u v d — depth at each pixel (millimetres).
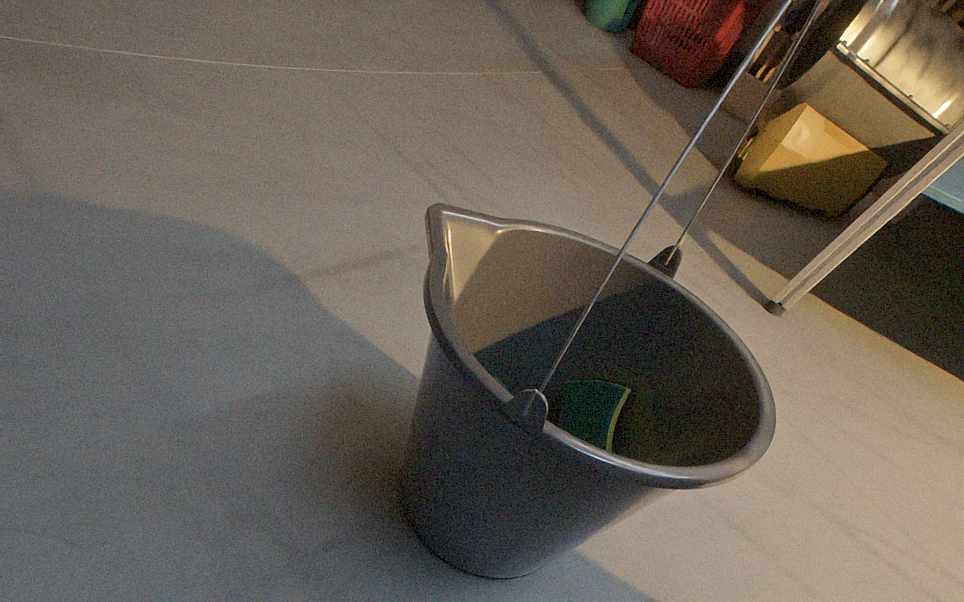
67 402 481
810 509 717
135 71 857
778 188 1423
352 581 459
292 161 862
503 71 1462
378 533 496
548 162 1200
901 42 1197
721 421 371
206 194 737
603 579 543
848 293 1218
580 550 557
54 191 642
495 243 386
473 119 1212
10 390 472
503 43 1600
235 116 884
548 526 364
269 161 840
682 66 1899
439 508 423
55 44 824
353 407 583
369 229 816
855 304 1190
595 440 473
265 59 1040
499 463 321
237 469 492
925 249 1526
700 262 1116
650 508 629
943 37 1205
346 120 1009
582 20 2039
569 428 491
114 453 465
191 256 652
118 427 481
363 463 540
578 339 476
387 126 1052
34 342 509
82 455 455
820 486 755
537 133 1283
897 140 1332
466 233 372
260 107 929
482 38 1564
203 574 425
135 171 715
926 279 1386
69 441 459
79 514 424
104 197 665
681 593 563
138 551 420
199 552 434
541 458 294
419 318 719
